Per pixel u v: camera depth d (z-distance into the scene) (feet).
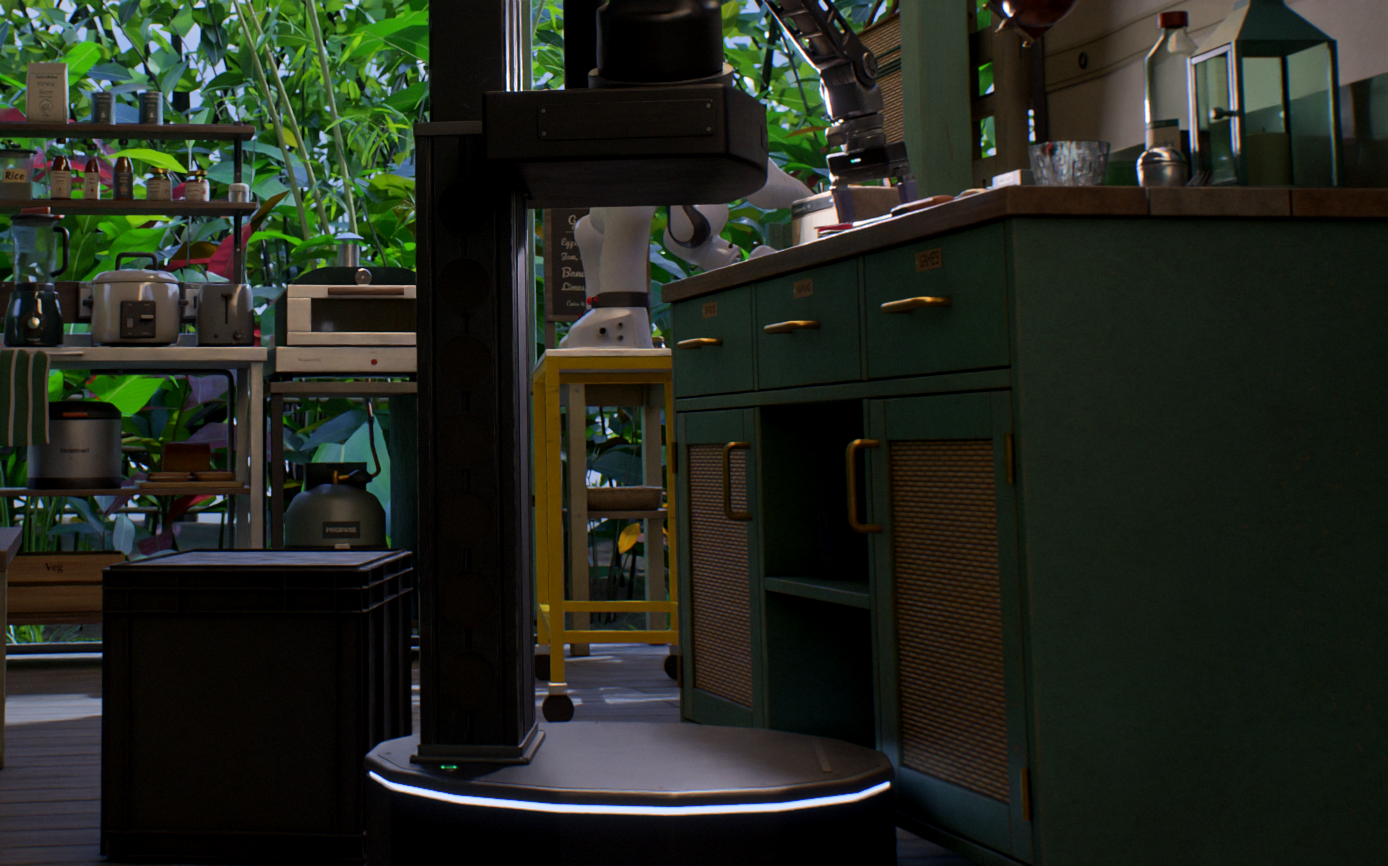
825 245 9.033
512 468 7.997
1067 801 7.148
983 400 7.559
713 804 7.242
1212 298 7.404
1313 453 7.390
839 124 10.483
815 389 9.238
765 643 9.886
